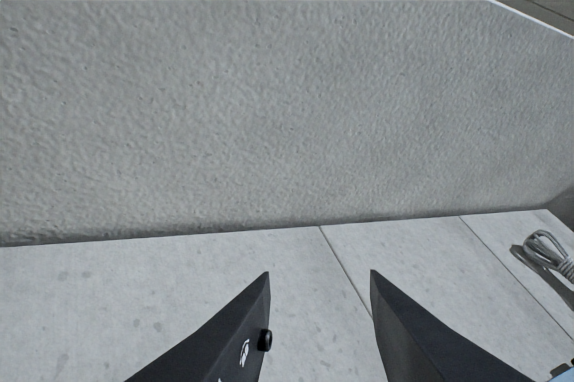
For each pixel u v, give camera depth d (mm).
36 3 376
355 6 522
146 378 71
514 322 785
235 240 691
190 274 601
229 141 591
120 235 630
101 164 527
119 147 521
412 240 886
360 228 852
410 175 863
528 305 848
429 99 714
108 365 457
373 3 530
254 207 719
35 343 447
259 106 570
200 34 463
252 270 651
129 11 415
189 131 549
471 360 72
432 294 764
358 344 609
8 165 474
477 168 968
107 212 587
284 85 562
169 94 499
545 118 939
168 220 652
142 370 73
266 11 477
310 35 524
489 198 1119
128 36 431
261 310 106
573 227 1639
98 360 457
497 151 951
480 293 821
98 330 485
